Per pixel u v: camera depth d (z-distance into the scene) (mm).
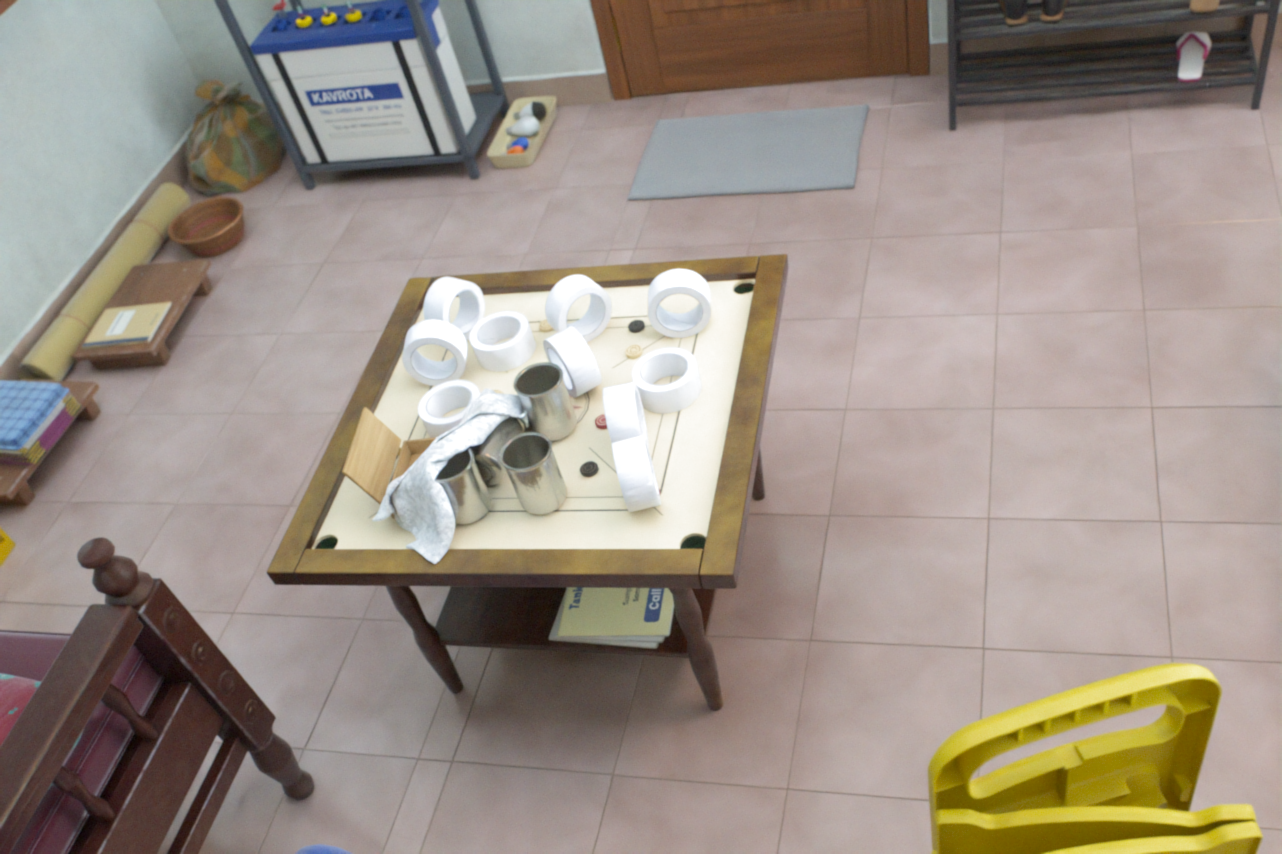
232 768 1924
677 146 3333
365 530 1845
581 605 2073
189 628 1782
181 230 3480
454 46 3552
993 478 2310
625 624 2026
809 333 2703
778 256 2074
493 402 1831
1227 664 1948
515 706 2175
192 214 3507
